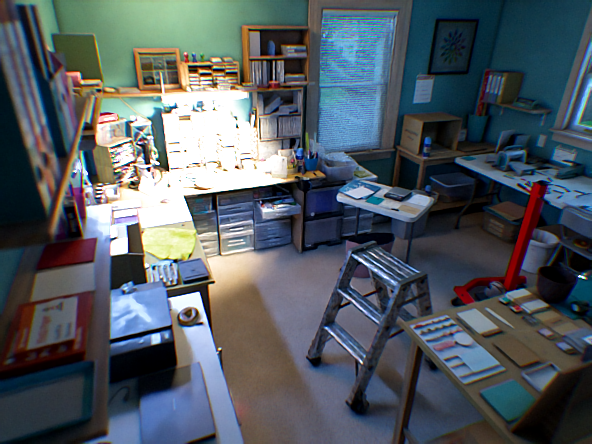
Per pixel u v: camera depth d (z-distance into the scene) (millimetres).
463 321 1802
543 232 3635
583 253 3022
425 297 2266
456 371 1543
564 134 3764
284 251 3836
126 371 1510
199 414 1384
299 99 3659
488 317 1830
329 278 3457
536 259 3524
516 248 2992
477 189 4881
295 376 2517
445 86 4361
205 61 3372
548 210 4069
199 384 1494
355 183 3420
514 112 4260
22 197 581
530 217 2847
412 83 4194
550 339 1714
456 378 1519
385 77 4138
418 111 4369
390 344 2777
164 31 3173
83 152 3137
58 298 1068
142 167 2995
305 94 3802
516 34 4112
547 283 1880
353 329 2902
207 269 2198
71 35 2585
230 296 3213
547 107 3921
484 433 1809
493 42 4349
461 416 2292
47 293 1119
